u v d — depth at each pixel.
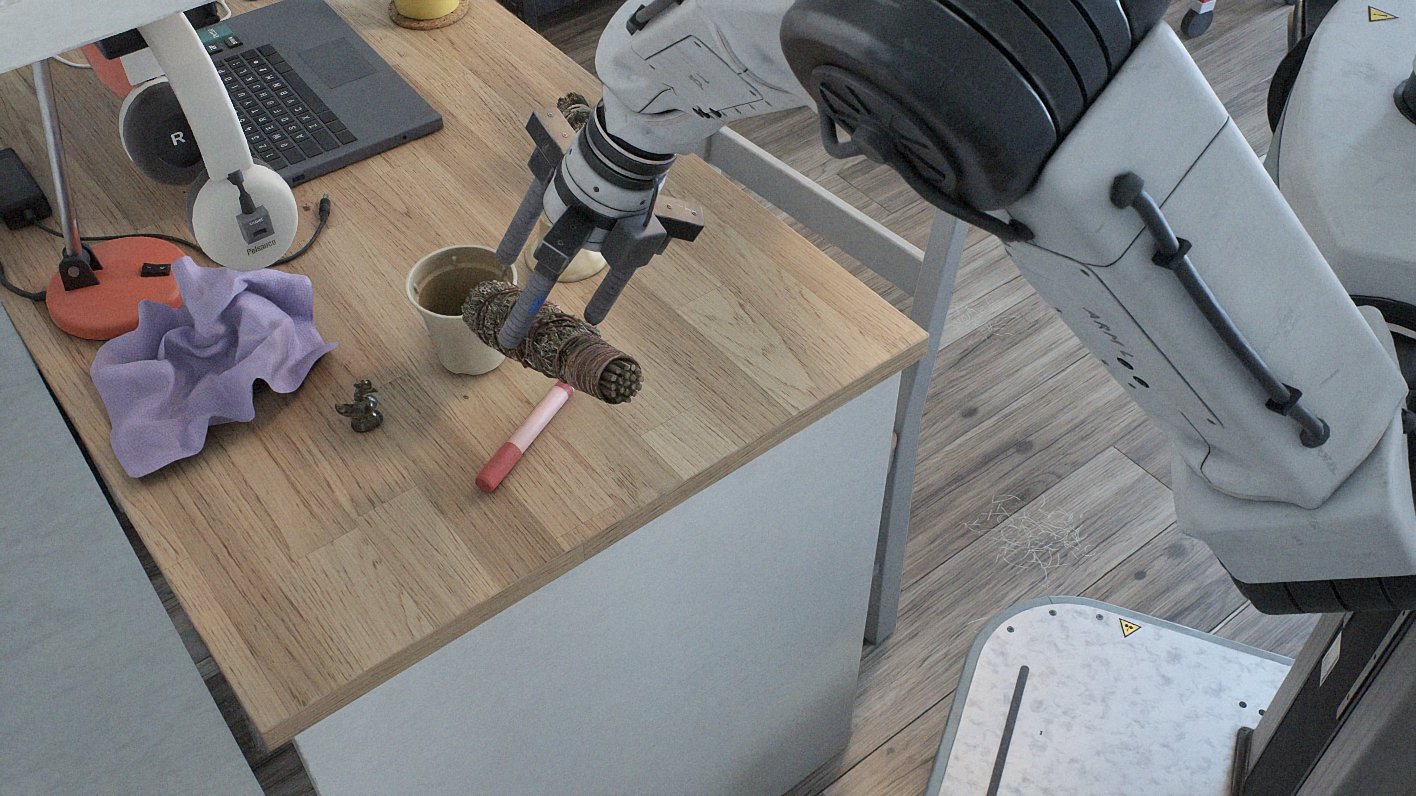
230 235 0.906
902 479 1.561
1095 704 1.459
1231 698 1.462
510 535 1.028
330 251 1.269
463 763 1.126
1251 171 0.484
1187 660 1.497
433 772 1.104
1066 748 1.422
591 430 1.104
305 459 1.085
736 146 1.511
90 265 1.208
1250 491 0.585
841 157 0.474
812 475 1.219
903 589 1.885
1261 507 0.595
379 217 1.304
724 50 0.573
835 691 1.573
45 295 1.208
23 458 0.459
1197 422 0.573
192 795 0.627
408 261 1.257
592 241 0.901
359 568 1.008
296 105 1.413
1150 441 2.076
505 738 1.146
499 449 1.069
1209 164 0.473
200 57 0.852
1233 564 0.639
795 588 1.337
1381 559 0.602
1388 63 0.789
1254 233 0.496
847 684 1.584
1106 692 1.469
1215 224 0.485
